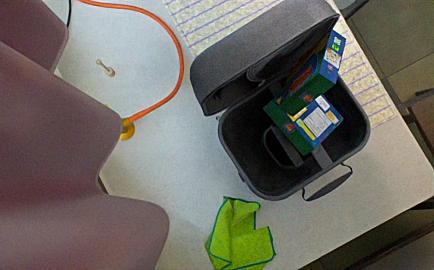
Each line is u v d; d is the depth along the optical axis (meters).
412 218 1.776
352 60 1.066
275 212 1.035
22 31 0.686
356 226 1.032
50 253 0.305
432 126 1.188
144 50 1.073
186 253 1.026
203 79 0.762
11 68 0.386
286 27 0.757
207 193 1.039
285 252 1.026
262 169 1.033
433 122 1.189
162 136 1.053
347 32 1.072
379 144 1.051
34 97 0.444
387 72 1.834
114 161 1.047
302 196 0.968
